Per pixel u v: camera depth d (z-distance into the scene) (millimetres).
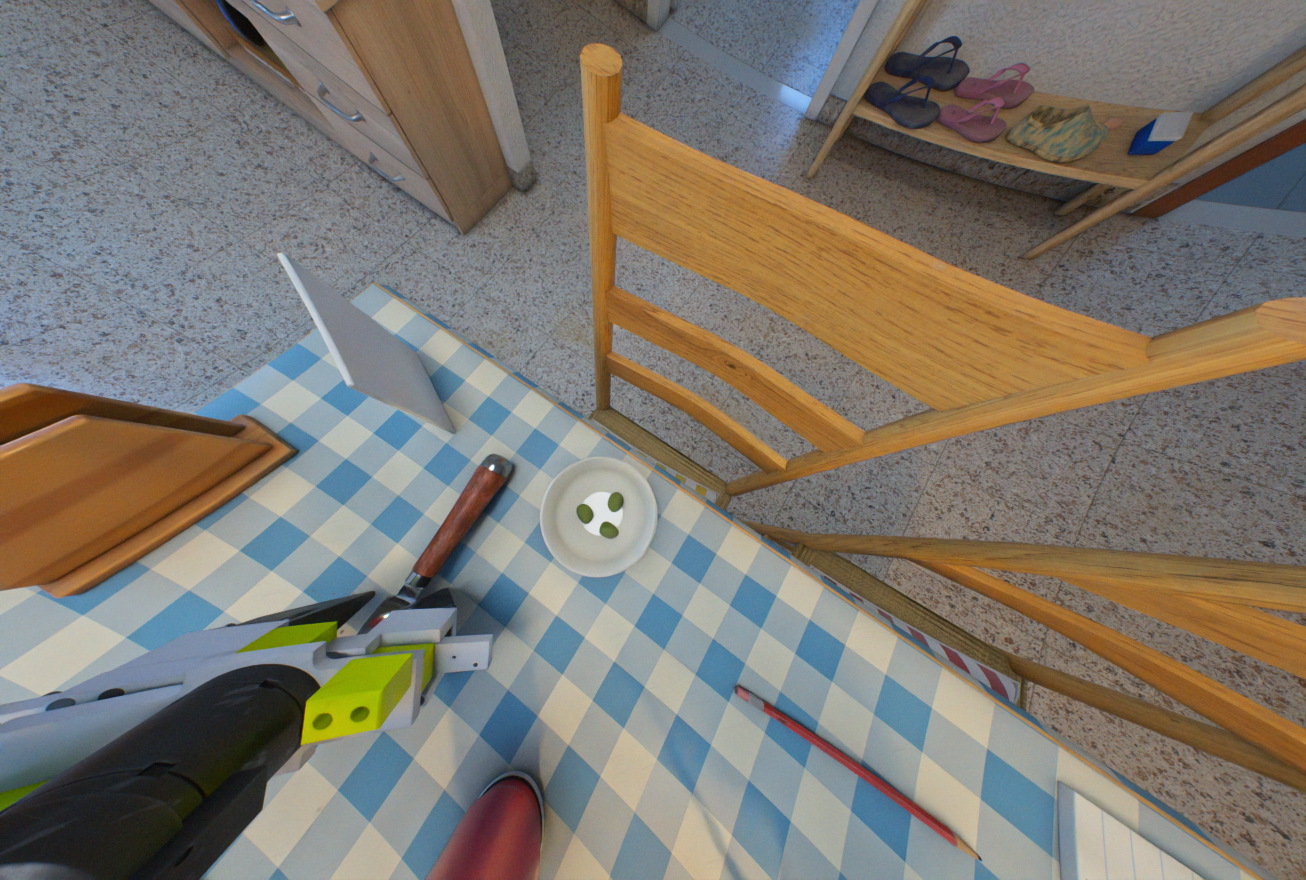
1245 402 1174
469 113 1104
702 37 1590
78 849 113
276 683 152
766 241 210
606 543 272
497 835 190
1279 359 153
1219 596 247
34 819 115
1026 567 309
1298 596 229
